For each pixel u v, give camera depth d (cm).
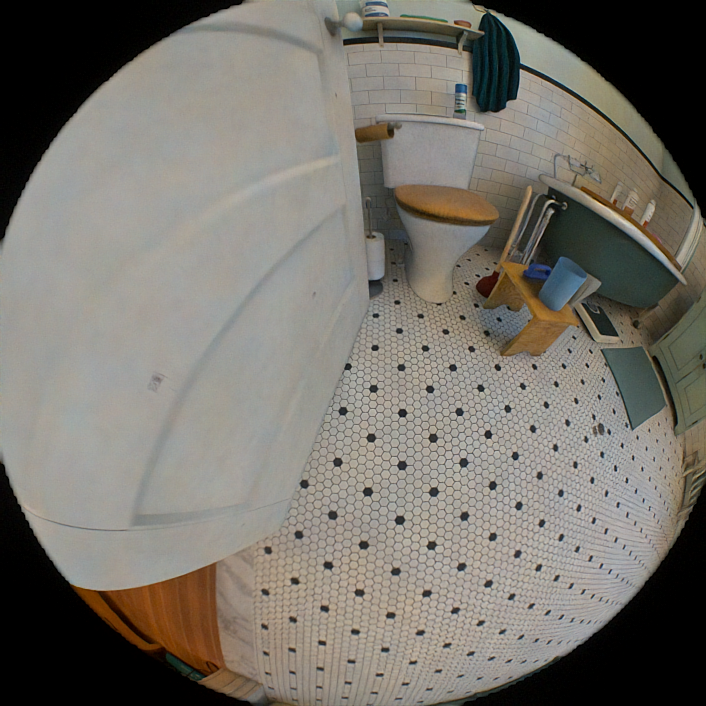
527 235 95.2
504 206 84.1
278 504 38.5
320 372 49.5
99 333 7.1
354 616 25.4
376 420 59.1
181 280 13.1
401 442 54.5
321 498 47.4
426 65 27.7
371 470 51.0
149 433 11.7
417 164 63.7
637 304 44.1
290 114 15.5
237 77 6.2
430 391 62.2
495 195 80.1
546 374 58.6
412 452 52.5
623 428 37.0
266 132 14.4
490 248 108.9
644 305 41.9
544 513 33.5
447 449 51.5
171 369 13.9
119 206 6.0
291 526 42.7
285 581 32.4
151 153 5.8
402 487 47.3
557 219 51.0
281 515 40.7
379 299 87.4
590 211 33.3
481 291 83.4
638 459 26.3
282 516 41.3
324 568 35.3
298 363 40.0
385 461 52.0
